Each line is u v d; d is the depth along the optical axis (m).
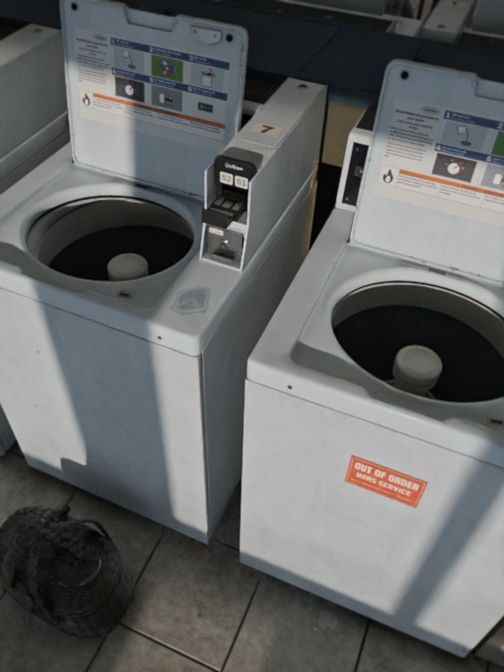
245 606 1.708
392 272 1.332
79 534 1.587
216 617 1.686
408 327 1.611
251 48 1.607
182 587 1.739
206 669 1.595
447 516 1.198
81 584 1.493
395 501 1.234
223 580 1.756
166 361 1.240
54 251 1.592
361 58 1.582
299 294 1.247
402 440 1.094
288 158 1.342
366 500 1.275
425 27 1.722
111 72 1.394
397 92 1.168
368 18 1.831
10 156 1.599
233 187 1.321
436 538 1.267
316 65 1.544
